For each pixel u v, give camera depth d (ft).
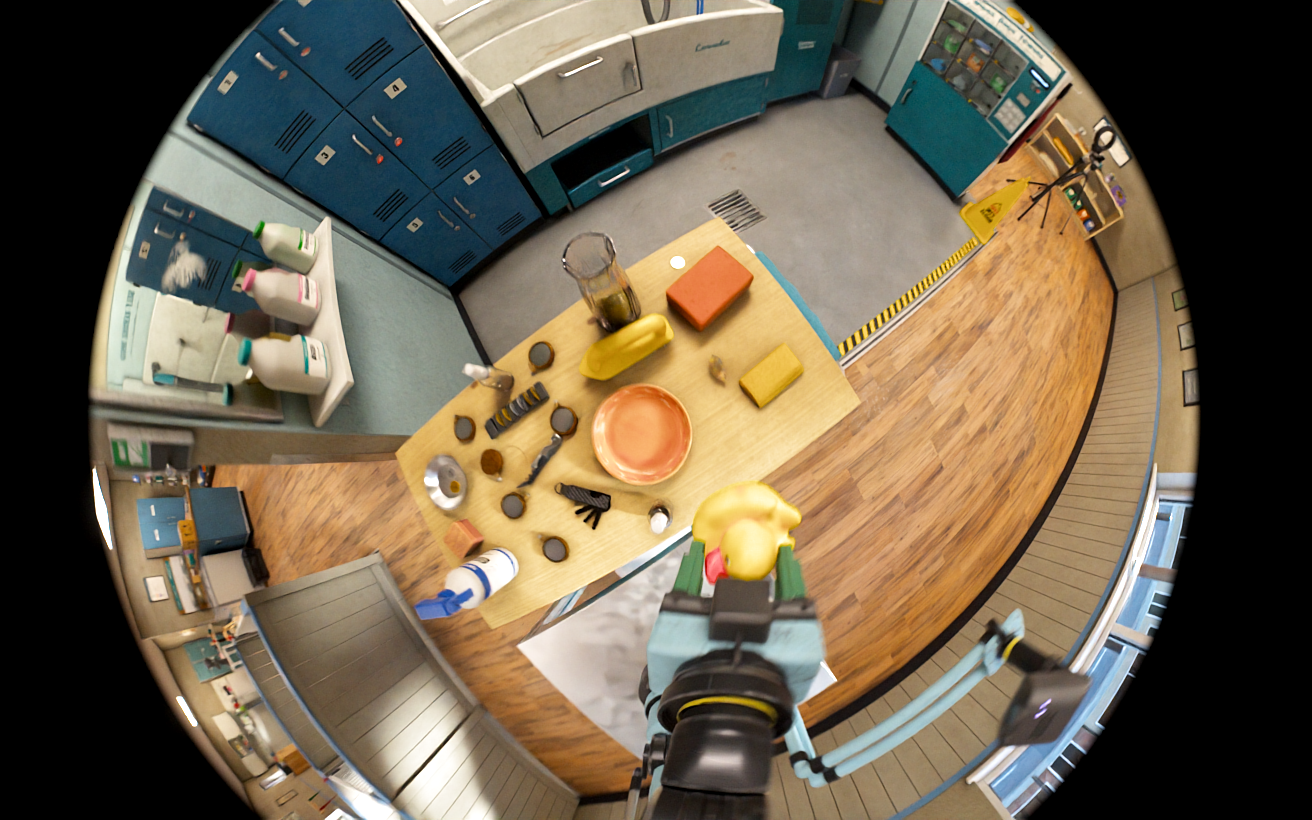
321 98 1.069
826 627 4.276
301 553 5.693
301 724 2.589
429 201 3.274
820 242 4.670
